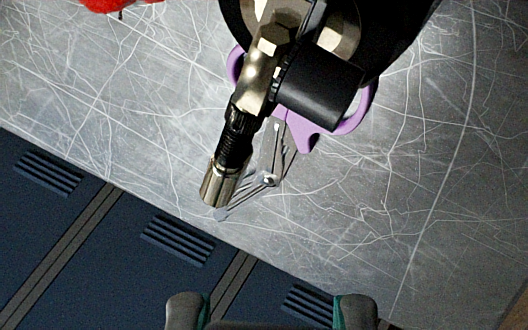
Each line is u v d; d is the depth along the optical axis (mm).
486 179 364
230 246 1752
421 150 369
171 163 447
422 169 376
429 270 414
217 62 388
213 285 1683
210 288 1677
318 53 199
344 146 387
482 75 332
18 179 1765
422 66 342
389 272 427
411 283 425
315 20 199
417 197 387
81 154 476
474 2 314
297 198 422
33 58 442
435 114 354
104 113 445
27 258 1645
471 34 323
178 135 431
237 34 237
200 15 375
